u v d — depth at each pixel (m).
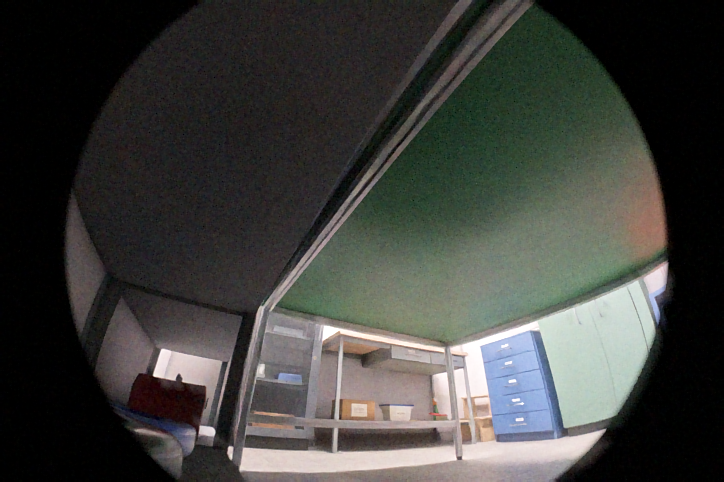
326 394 2.368
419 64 0.434
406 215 0.699
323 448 1.912
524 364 2.246
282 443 1.663
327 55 0.226
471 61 0.362
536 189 0.608
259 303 0.713
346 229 0.754
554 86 0.407
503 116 0.464
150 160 0.321
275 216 0.414
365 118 0.279
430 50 0.411
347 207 0.642
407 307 1.224
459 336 1.597
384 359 2.327
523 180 0.588
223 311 0.785
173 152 0.312
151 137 0.292
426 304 1.191
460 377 3.262
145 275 0.601
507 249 0.819
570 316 2.037
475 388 3.117
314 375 1.971
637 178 0.549
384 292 1.096
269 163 0.330
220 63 0.228
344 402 2.020
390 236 0.777
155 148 0.306
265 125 0.286
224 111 0.270
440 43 0.391
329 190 0.367
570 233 0.742
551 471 0.726
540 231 0.739
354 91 0.255
